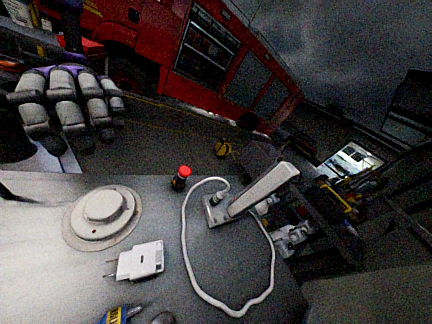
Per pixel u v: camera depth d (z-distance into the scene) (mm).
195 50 2490
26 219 149
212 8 2000
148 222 238
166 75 2594
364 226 1064
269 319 195
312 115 7081
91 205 176
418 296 314
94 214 170
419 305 298
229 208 325
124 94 2325
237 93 3565
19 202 156
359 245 714
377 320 308
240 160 1865
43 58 922
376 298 365
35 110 121
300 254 1248
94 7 1537
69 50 479
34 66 846
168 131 2071
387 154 4324
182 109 3178
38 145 683
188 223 276
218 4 2007
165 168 1423
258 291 228
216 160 2100
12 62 738
